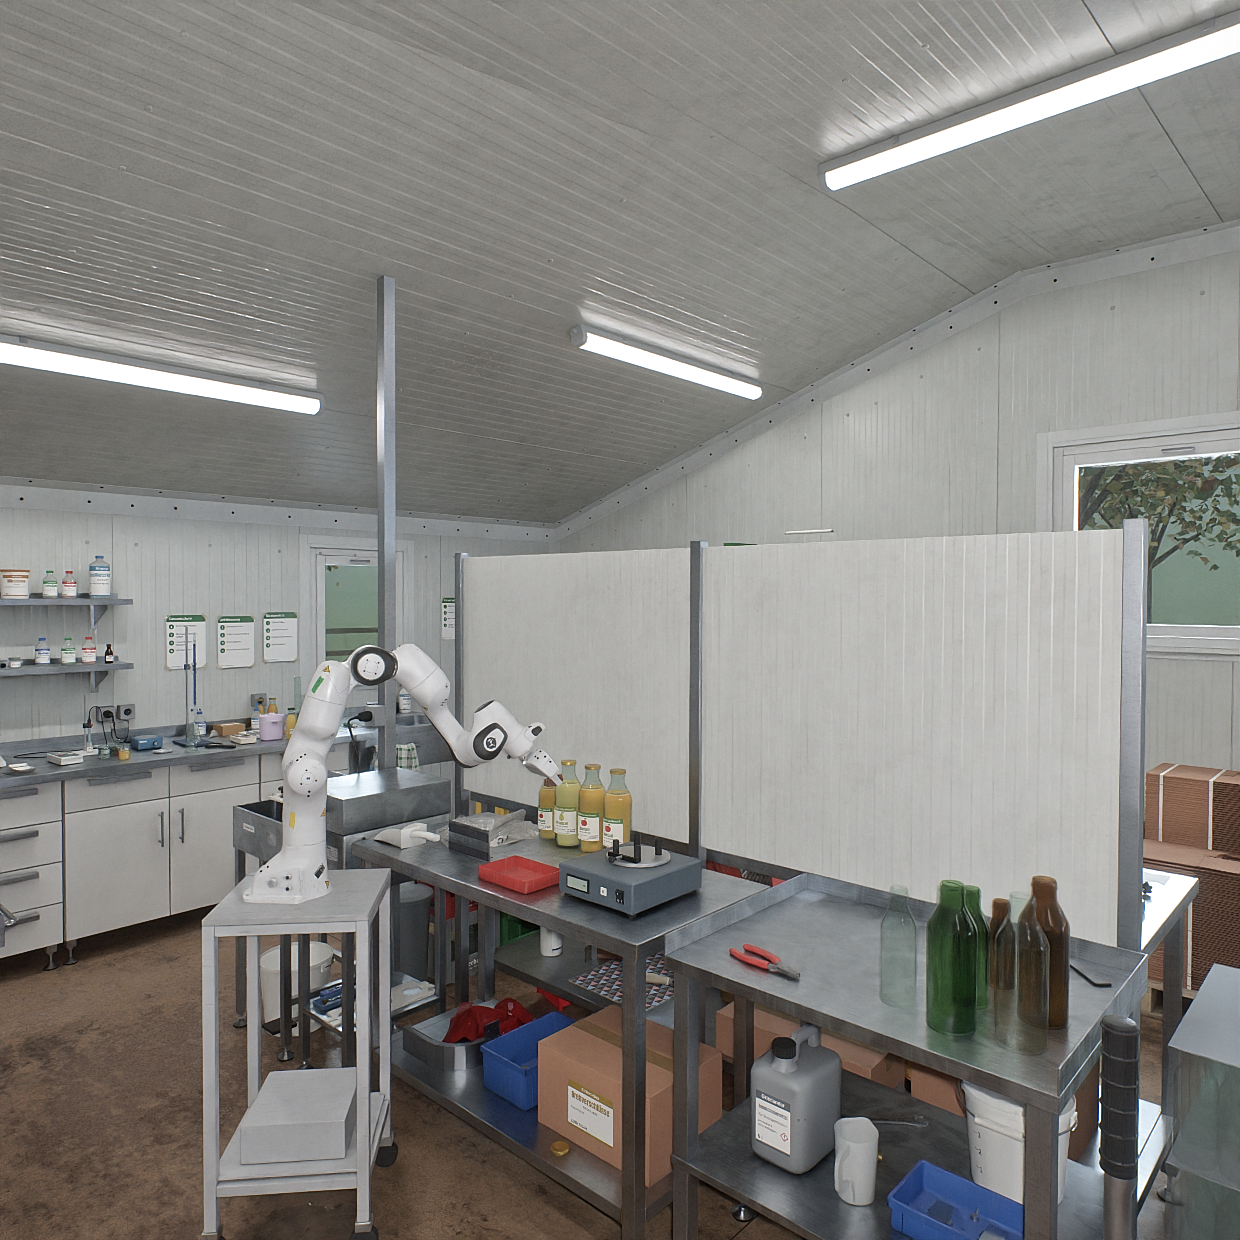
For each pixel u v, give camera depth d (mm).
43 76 2251
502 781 3298
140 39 2214
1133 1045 1160
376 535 5803
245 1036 3345
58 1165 2586
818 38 2429
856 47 2477
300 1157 2264
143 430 4077
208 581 5004
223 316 3384
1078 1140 2246
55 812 3901
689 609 2689
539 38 2390
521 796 3226
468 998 3496
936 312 4753
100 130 2448
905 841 2231
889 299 4484
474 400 4537
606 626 2925
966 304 4731
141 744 4412
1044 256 4288
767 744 2506
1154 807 3883
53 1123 2791
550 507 6457
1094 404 4356
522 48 2433
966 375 4779
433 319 3729
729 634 2590
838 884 2287
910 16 2343
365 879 2483
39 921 3863
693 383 4935
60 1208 2405
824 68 2579
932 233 3936
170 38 2228
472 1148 2672
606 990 3202
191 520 4929
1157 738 4191
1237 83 2733
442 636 6206
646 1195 2098
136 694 4733
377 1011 2776
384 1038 2567
